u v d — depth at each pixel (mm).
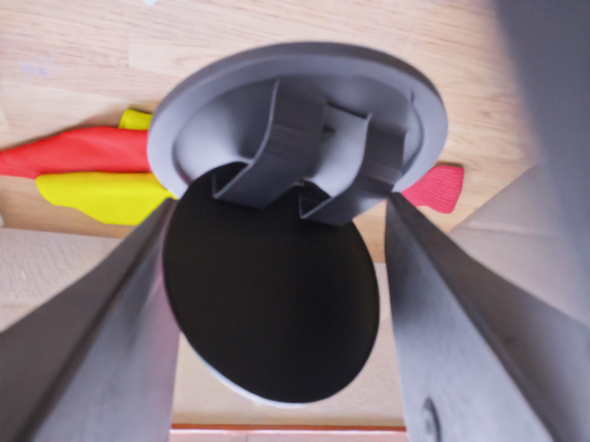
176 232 84
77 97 463
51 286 707
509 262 937
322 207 97
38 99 465
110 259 75
